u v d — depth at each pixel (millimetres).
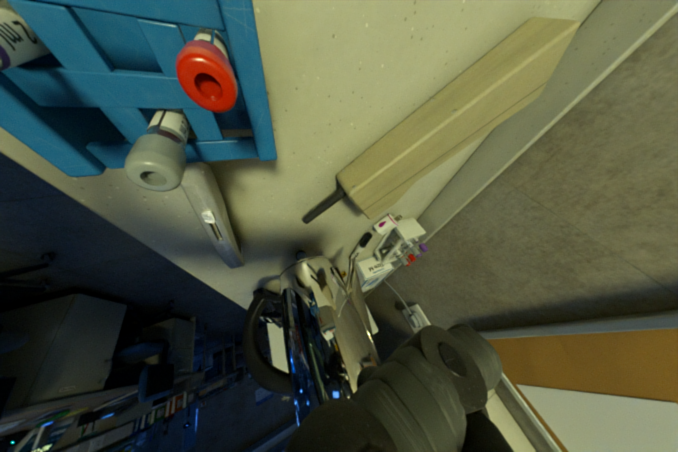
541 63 158
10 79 59
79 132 79
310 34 114
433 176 328
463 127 184
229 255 196
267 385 226
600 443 255
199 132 92
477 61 174
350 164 212
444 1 128
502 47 166
